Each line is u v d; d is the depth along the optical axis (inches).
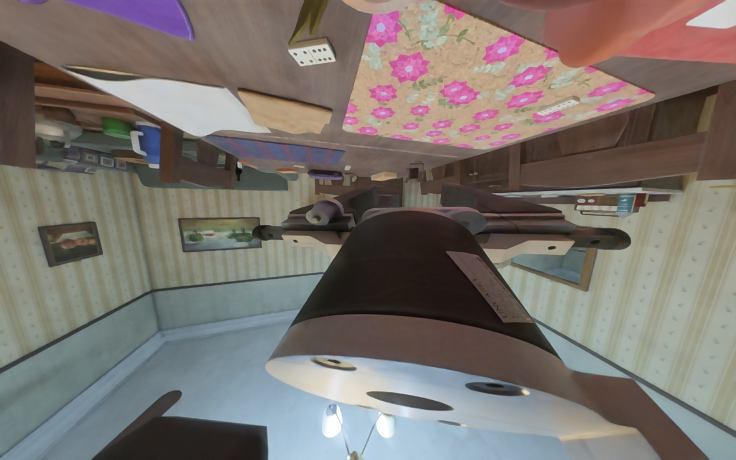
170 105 12.05
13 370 50.49
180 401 65.91
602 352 55.01
